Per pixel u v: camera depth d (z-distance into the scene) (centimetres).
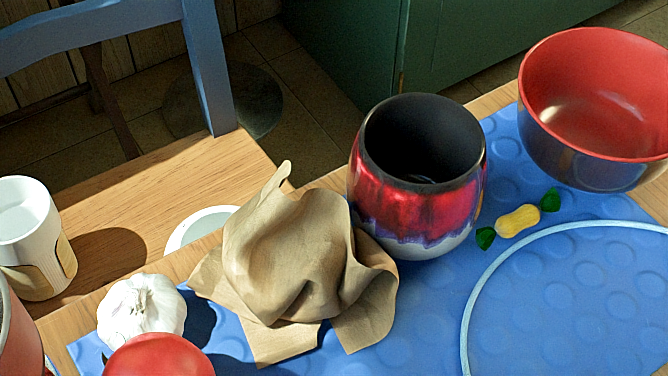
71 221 85.5
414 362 45.2
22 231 79.6
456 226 44.5
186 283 46.2
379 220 44.4
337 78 160.3
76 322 46.9
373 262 43.0
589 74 54.9
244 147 92.3
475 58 146.6
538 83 53.8
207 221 79.5
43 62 148.3
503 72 165.0
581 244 50.3
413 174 51.7
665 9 178.0
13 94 149.8
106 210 86.5
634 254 49.8
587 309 47.4
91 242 83.9
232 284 44.4
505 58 167.2
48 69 150.1
